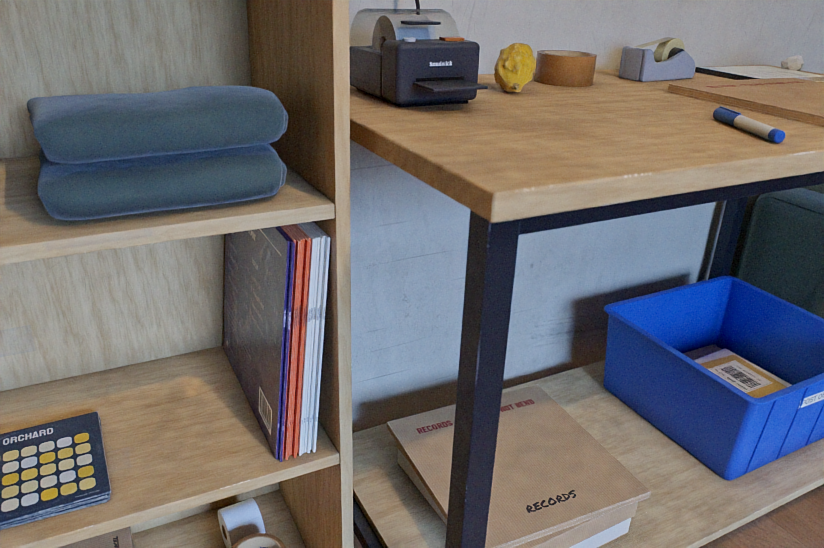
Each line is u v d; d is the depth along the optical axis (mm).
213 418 961
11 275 944
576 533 1012
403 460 1215
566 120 824
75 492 800
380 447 1282
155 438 915
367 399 1382
